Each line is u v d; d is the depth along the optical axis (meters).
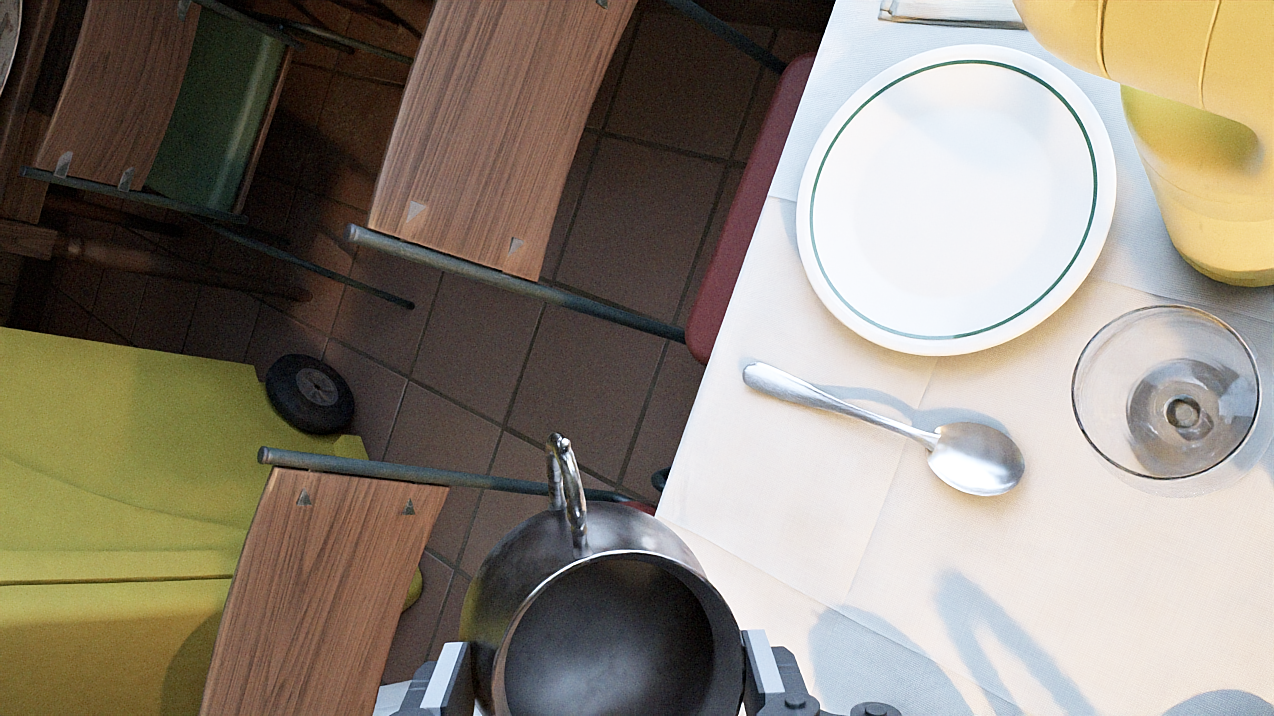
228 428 1.778
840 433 0.612
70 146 1.310
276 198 2.329
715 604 0.255
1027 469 0.544
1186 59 0.247
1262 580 0.468
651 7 1.682
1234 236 0.395
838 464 0.610
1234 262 0.441
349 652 0.975
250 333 2.321
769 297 0.654
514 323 1.815
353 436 1.971
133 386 1.671
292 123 2.332
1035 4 0.263
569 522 0.271
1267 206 0.350
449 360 1.905
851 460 0.605
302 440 1.903
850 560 0.598
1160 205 0.435
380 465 0.920
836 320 0.623
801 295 0.640
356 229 0.813
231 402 1.826
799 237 0.626
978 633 0.548
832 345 0.622
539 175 0.922
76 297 2.925
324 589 0.936
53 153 1.293
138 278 2.693
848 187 0.620
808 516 0.617
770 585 0.627
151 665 1.540
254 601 0.893
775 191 0.662
